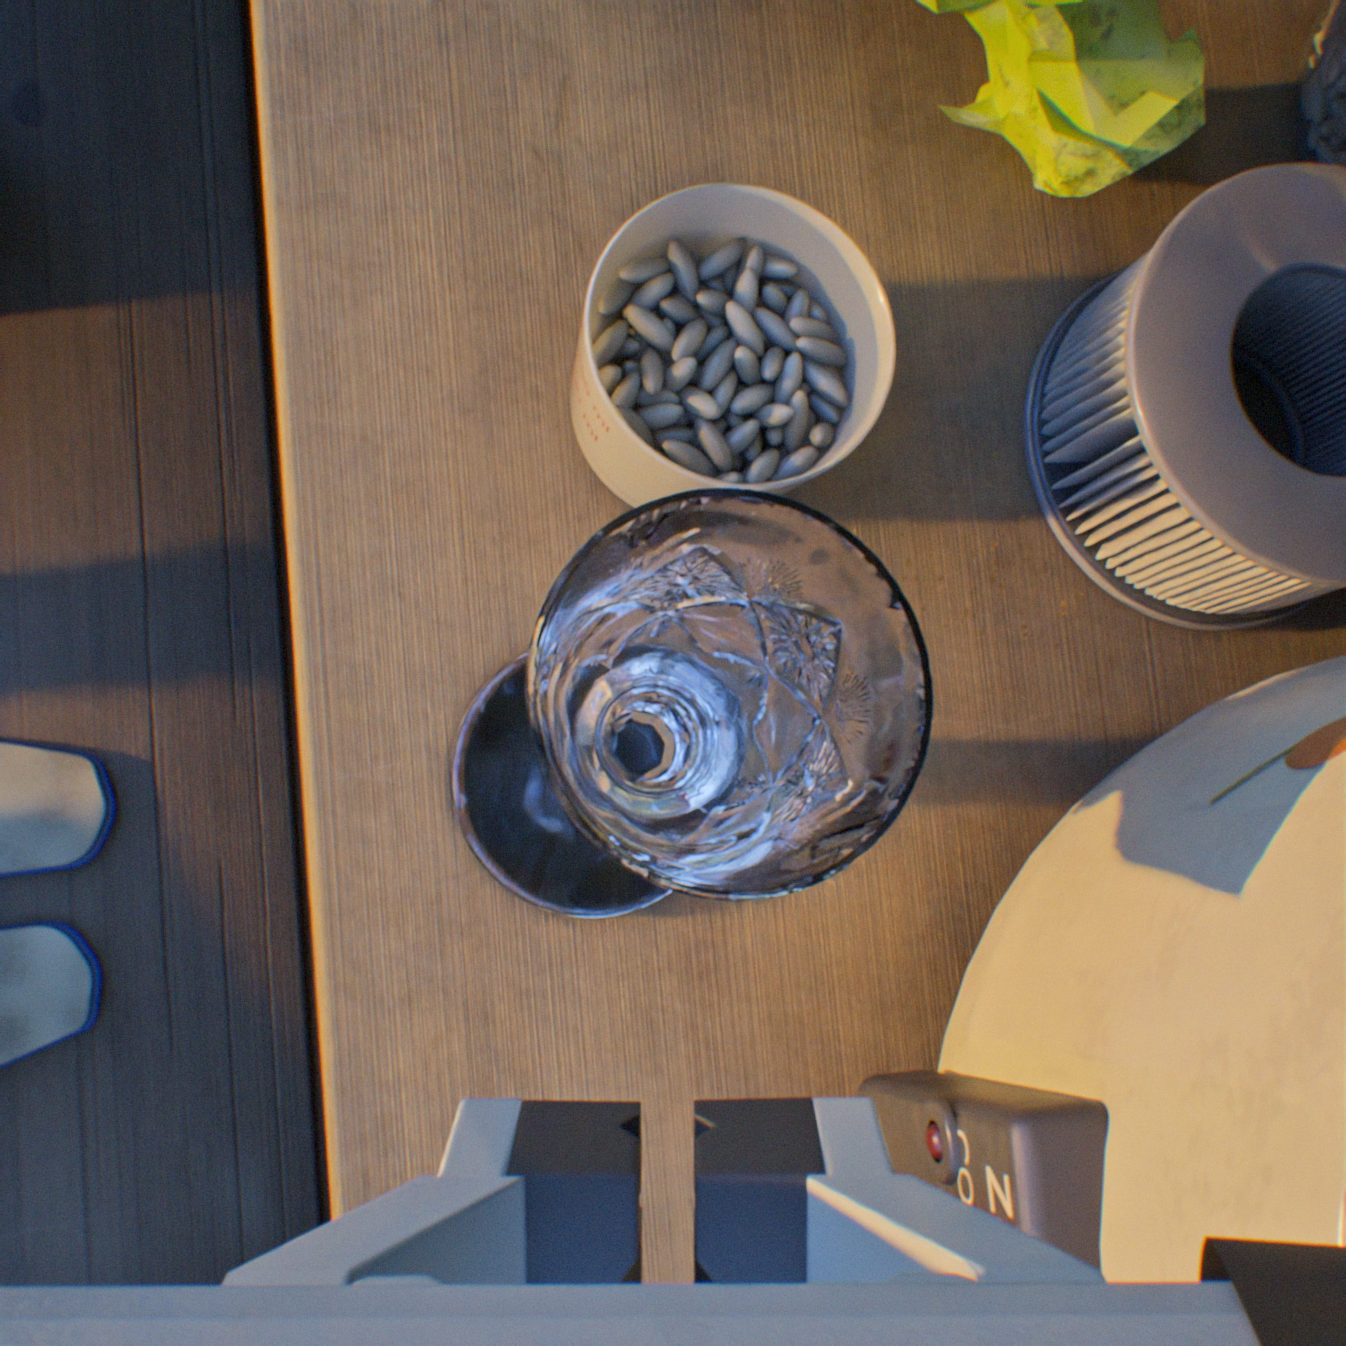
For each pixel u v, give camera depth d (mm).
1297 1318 87
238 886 956
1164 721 483
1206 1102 295
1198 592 464
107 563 967
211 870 954
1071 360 467
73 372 978
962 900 463
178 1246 923
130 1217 920
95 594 963
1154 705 483
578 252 467
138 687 960
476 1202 123
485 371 457
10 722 944
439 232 460
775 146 484
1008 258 494
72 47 1005
